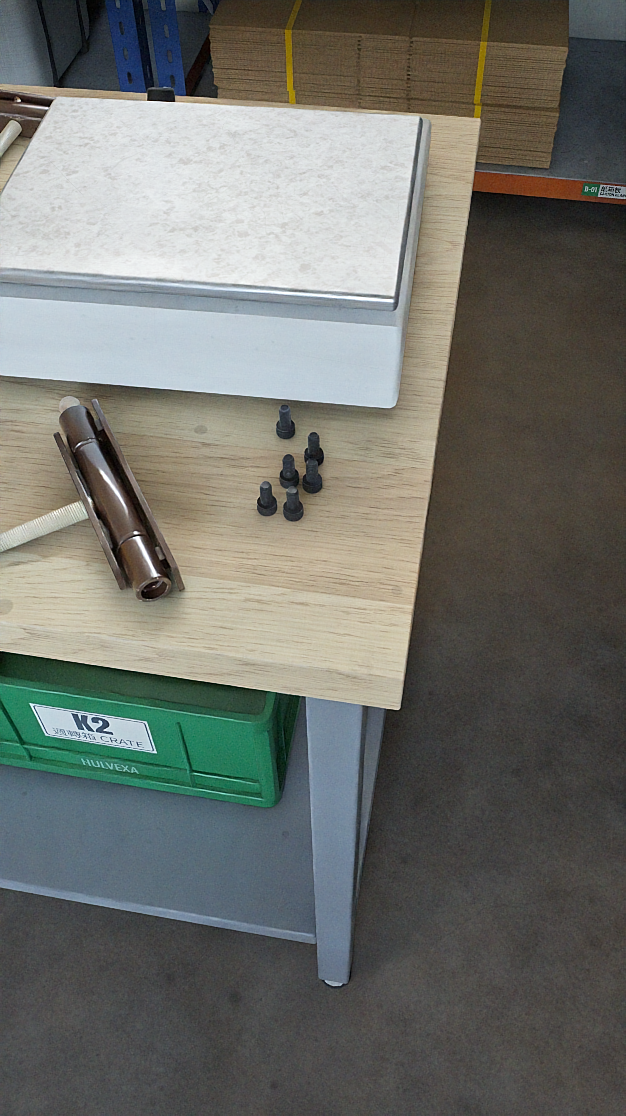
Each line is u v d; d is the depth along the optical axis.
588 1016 1.212
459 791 1.392
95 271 0.625
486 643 1.535
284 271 0.621
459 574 1.614
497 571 1.616
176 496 0.645
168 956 1.265
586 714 1.459
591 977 1.240
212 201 0.668
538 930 1.276
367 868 1.329
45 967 1.259
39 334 0.663
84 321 0.648
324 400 0.675
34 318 0.652
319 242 0.639
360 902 1.302
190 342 0.650
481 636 1.543
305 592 0.598
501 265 2.087
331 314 0.624
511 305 2.009
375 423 0.680
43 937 1.282
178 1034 1.209
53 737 1.125
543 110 1.960
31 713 1.084
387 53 1.928
